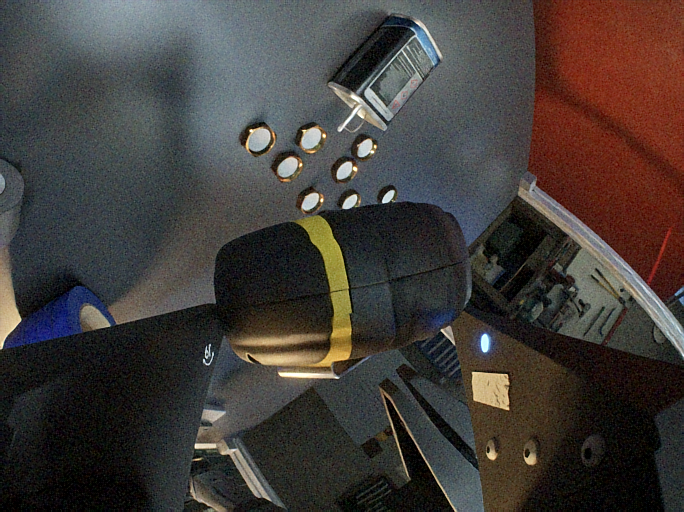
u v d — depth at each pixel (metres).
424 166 0.485
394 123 0.390
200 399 0.087
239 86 0.251
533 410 0.053
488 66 0.417
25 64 0.109
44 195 0.185
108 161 0.216
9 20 0.072
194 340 0.088
